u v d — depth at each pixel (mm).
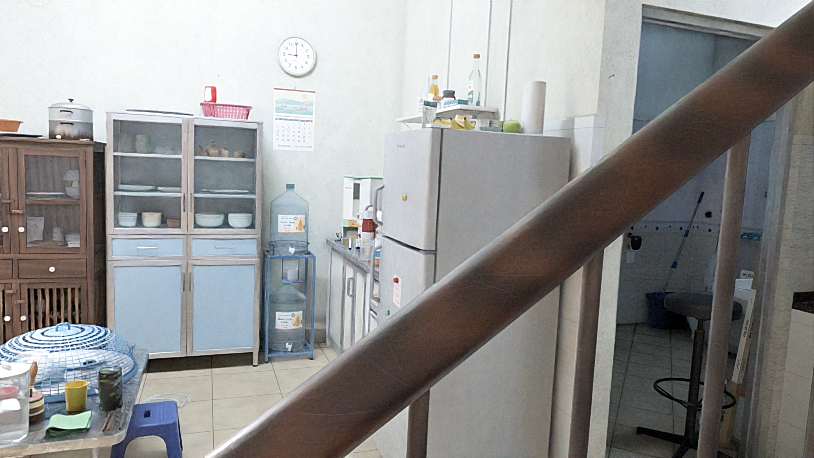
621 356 4371
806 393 2601
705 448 445
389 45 4303
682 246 5362
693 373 2819
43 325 3721
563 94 2385
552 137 2220
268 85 4036
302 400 321
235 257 3651
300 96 4118
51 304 3396
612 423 3162
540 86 2263
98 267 3571
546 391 2344
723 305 432
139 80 3754
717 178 5316
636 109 5153
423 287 2108
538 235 354
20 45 3510
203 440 2763
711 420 441
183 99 3858
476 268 350
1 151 3154
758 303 2727
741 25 2430
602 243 365
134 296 3478
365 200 3919
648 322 5327
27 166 3216
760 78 396
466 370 2204
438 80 3681
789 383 2677
